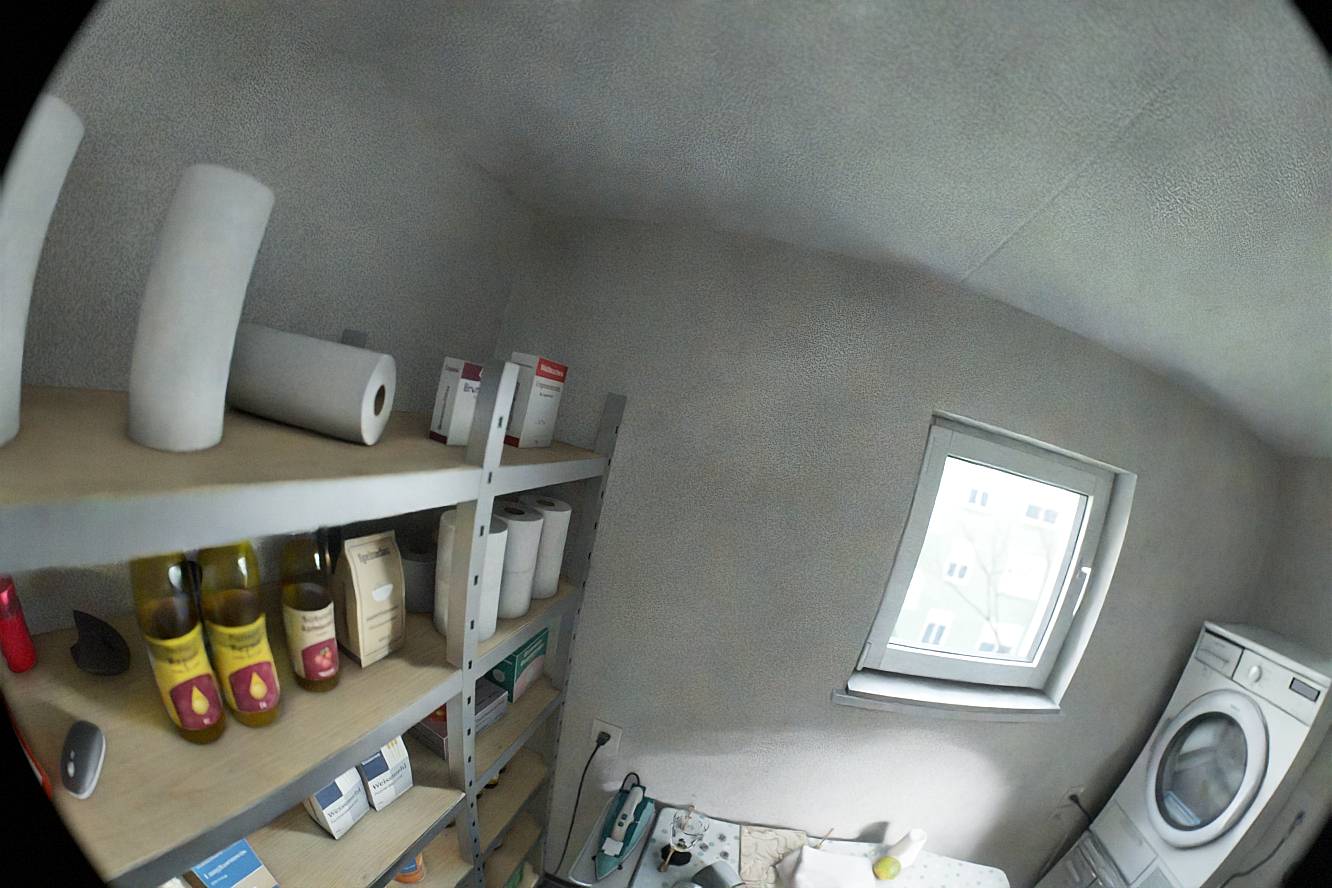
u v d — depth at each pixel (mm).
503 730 746
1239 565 595
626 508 984
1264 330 277
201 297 174
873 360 887
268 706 243
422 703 429
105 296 131
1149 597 710
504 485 569
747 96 469
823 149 547
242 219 190
